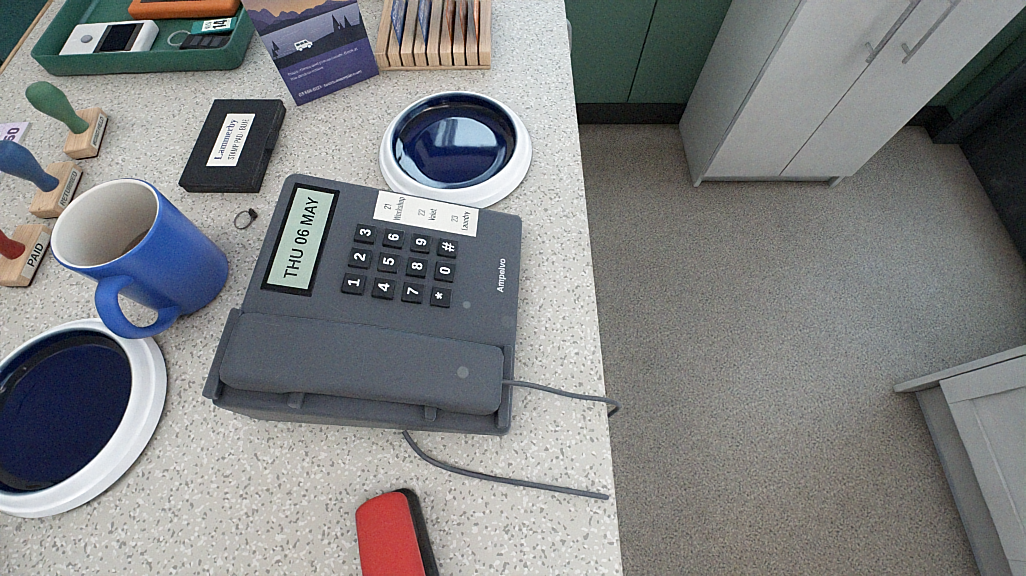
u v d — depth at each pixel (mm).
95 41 517
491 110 477
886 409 1250
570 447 342
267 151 457
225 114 470
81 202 328
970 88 1540
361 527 279
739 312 1379
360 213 365
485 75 517
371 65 503
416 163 452
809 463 1189
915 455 1196
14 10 974
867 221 1527
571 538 315
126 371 358
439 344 300
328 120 486
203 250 367
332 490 328
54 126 485
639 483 1169
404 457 338
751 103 1220
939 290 1413
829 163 1447
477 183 440
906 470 1179
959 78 1524
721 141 1371
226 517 319
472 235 382
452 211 387
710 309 1383
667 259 1459
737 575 1077
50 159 464
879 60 1093
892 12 979
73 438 334
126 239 370
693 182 1584
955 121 1589
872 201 1564
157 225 316
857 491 1158
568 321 386
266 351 272
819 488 1162
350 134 478
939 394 1196
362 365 278
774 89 1176
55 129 483
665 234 1500
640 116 1676
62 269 407
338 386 272
